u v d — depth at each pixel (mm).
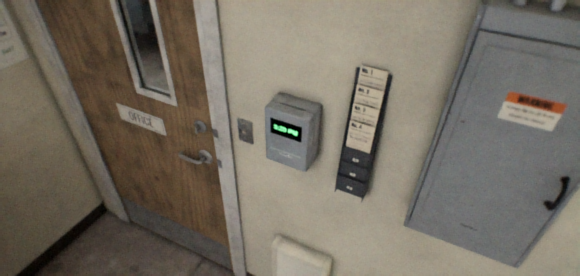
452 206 1105
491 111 886
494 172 976
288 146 1261
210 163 1729
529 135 878
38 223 2192
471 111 908
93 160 2253
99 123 1987
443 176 1057
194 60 1382
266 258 2014
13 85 1833
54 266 2318
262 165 1561
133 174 2154
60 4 1551
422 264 1465
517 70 807
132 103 1734
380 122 1139
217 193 1854
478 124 919
